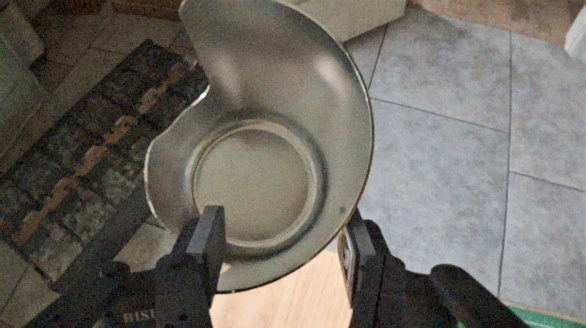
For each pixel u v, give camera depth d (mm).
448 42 1800
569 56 1748
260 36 185
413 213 1358
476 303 97
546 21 1884
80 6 1949
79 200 1261
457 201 1374
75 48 1873
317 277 493
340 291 483
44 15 2043
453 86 1656
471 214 1346
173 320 82
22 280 1258
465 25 1865
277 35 180
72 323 85
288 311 472
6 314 1195
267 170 274
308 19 156
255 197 270
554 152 1466
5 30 1590
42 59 1781
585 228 1293
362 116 156
